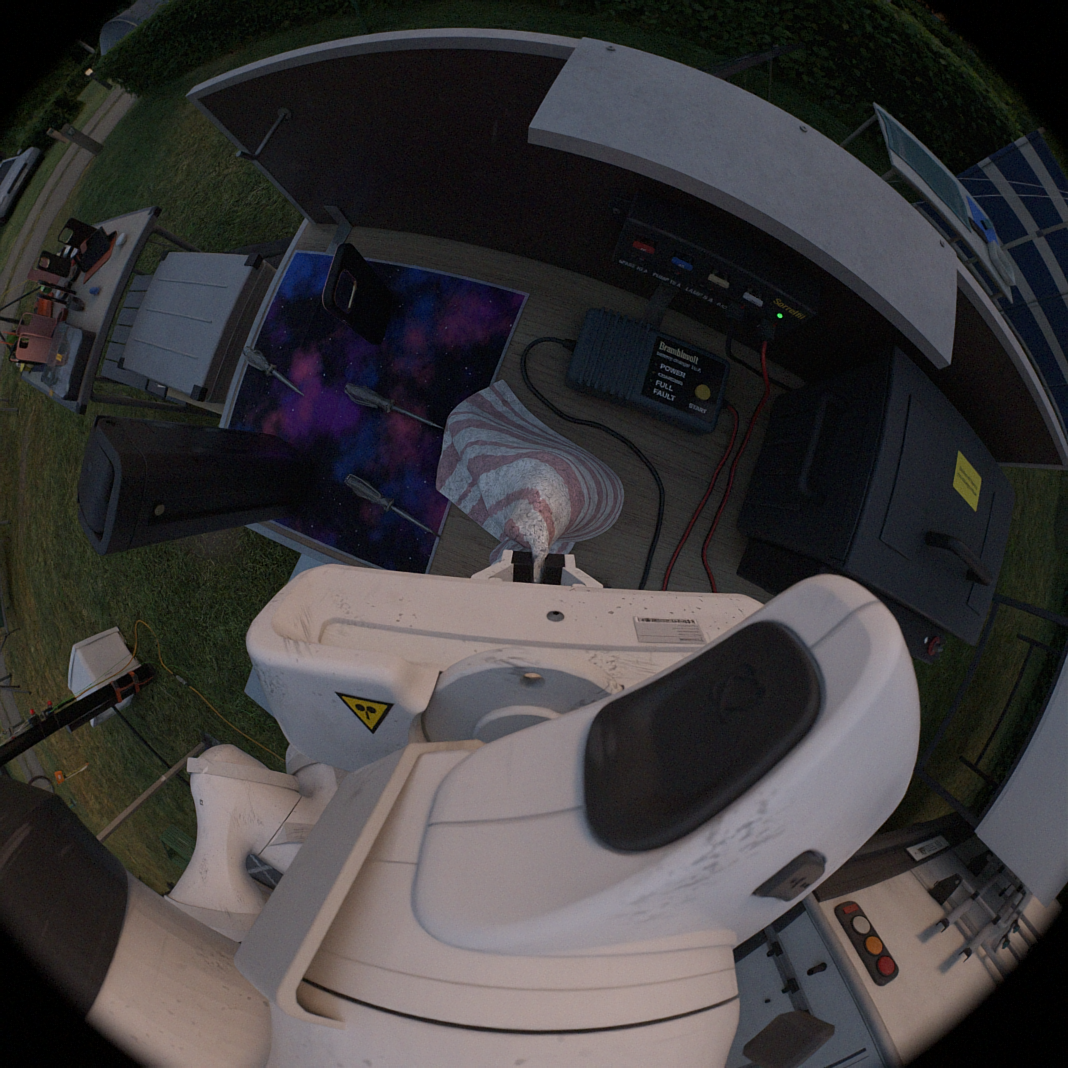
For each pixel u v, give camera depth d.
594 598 0.151
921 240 0.125
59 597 1.367
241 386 0.476
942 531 0.245
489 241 0.430
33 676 1.528
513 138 0.230
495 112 0.199
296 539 0.501
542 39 0.117
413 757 0.059
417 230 0.436
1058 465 0.151
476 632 0.129
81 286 0.465
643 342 0.410
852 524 0.259
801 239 0.147
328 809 0.057
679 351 0.410
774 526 0.386
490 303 0.458
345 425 0.480
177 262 0.530
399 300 0.459
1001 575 1.199
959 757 1.353
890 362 0.235
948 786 1.395
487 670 0.099
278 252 1.127
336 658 0.097
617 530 0.489
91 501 0.186
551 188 0.292
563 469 0.245
